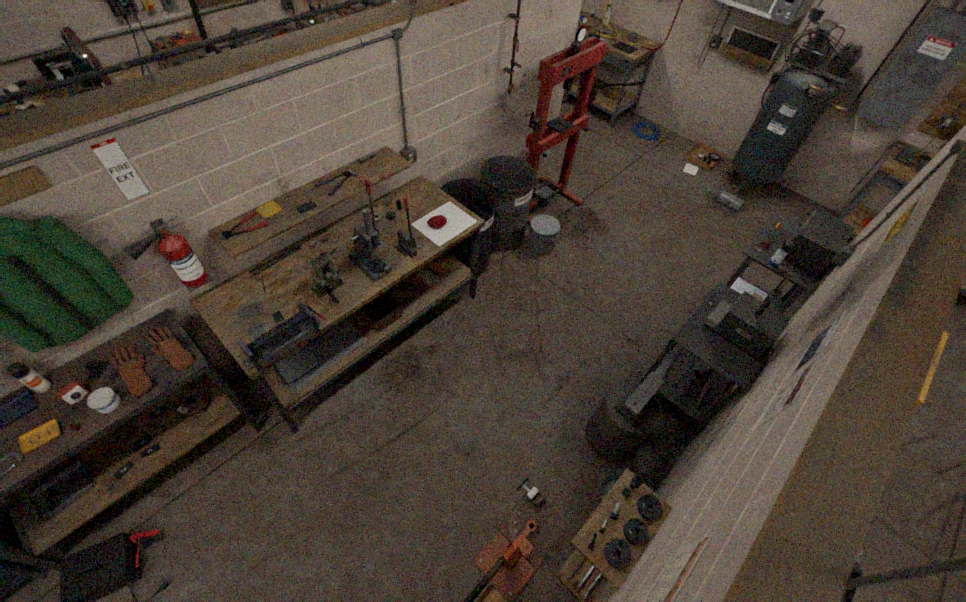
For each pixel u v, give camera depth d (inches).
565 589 105.26
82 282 83.52
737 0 167.67
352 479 117.18
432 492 116.45
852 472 44.34
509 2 125.14
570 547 110.67
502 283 160.56
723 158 216.47
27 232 72.87
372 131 116.96
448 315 150.67
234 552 105.70
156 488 113.02
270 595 101.10
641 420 109.15
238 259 110.24
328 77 99.46
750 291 153.83
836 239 122.49
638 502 85.20
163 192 88.56
